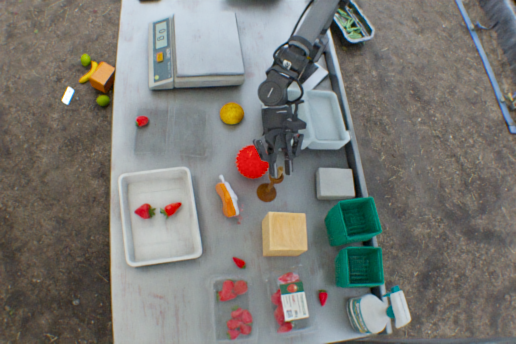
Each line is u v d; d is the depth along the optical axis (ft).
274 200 3.882
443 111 8.320
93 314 5.696
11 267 5.708
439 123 8.167
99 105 7.021
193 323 3.328
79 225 6.171
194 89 4.200
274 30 4.692
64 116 6.821
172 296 3.386
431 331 6.446
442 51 9.041
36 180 6.307
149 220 3.593
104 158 6.666
